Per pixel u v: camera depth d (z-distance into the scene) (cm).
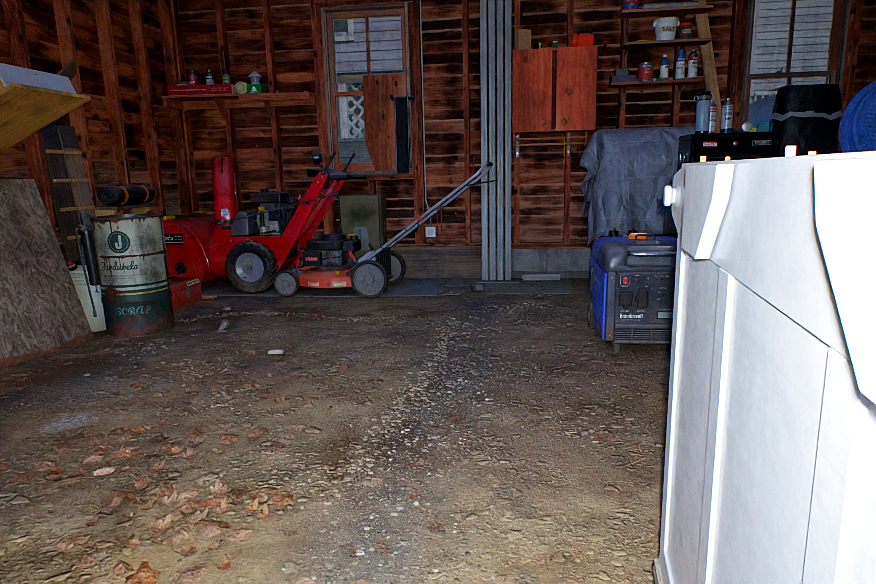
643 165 420.8
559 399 237.6
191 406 239.7
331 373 275.8
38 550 148.3
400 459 191.6
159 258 352.3
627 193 422.5
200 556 144.4
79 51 409.9
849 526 37.2
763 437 55.7
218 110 523.9
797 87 422.4
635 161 421.3
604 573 134.5
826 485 39.9
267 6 492.2
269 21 496.3
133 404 243.7
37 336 314.6
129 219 335.9
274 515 161.2
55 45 388.6
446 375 270.4
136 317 346.5
